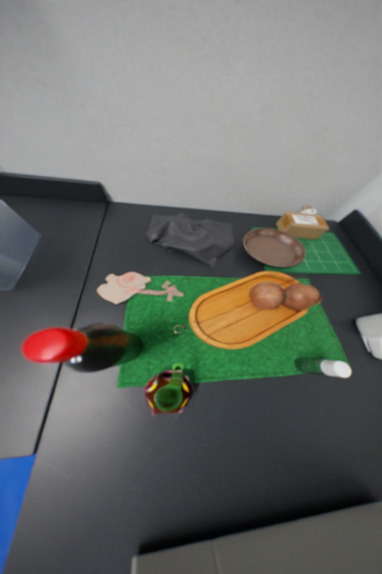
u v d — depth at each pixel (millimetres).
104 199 461
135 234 431
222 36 234
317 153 384
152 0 208
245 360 311
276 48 246
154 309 335
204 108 304
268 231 476
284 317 357
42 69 255
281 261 445
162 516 209
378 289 455
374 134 353
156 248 418
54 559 184
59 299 323
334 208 544
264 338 337
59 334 112
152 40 235
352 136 355
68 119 310
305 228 468
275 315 356
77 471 218
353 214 541
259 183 449
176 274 388
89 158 374
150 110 303
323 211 555
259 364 311
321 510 231
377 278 476
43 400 247
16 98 282
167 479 225
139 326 315
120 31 227
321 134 349
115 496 212
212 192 469
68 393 255
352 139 360
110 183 432
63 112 301
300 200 508
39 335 110
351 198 509
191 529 207
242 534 200
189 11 216
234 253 446
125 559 190
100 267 369
